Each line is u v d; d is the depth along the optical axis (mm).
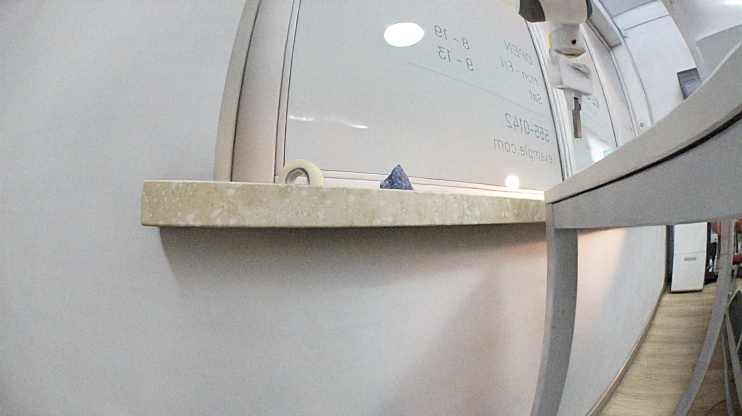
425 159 521
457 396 267
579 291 419
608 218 134
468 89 606
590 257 451
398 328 242
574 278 244
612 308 531
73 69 117
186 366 158
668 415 240
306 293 209
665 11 1065
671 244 1613
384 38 512
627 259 618
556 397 230
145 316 150
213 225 154
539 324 347
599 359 493
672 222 67
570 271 247
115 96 148
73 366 96
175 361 155
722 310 108
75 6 92
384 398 228
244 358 180
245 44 310
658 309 1145
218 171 215
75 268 122
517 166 659
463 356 275
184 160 177
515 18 806
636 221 100
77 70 121
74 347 104
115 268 143
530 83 760
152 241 160
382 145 482
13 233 67
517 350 320
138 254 154
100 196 141
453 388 265
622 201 115
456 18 632
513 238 328
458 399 268
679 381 357
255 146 360
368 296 233
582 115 963
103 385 112
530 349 335
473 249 293
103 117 143
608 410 525
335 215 191
